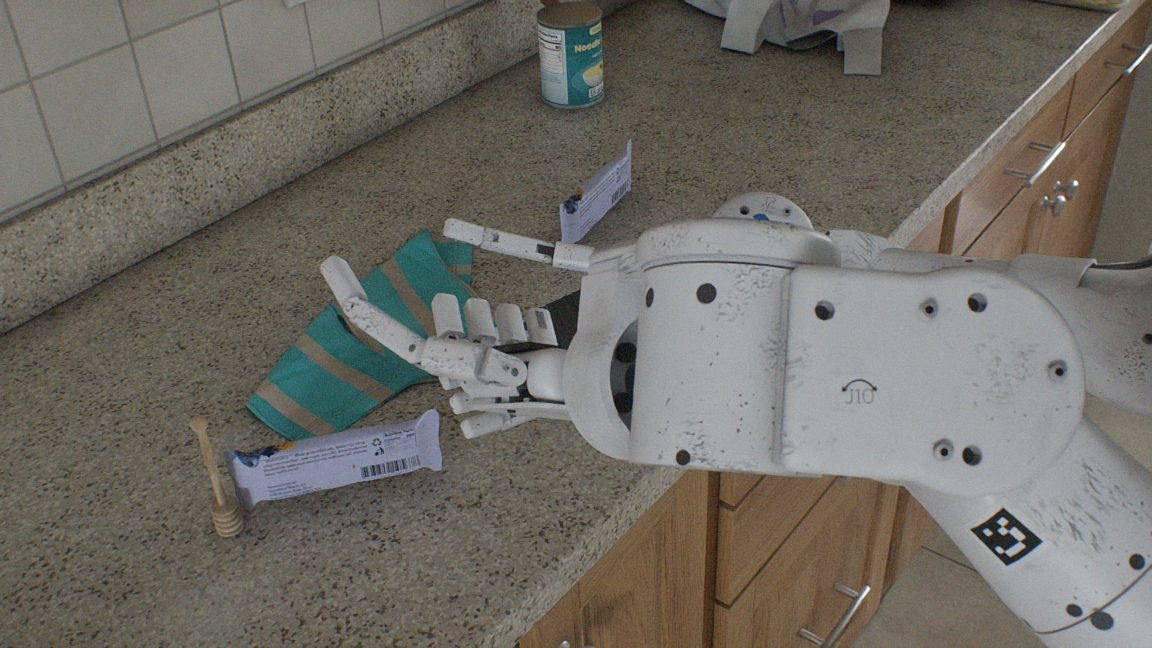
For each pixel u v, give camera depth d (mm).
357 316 562
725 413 422
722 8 1618
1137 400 730
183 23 1151
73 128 1093
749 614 1300
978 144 1329
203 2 1162
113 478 919
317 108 1314
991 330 406
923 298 408
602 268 503
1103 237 2291
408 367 1014
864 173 1283
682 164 1317
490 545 843
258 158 1269
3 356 1062
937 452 398
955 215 1444
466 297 1104
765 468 420
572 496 882
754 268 428
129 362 1047
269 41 1244
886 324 407
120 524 876
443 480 902
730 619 1254
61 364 1048
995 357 404
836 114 1408
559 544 841
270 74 1260
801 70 1521
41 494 906
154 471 924
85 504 895
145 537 863
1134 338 721
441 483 899
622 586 1007
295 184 1315
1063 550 416
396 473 892
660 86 1496
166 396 1003
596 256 503
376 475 888
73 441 958
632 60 1570
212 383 1016
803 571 1417
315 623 790
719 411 422
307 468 866
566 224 1146
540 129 1406
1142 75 2093
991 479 399
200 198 1224
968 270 410
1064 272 773
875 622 1914
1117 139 2111
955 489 401
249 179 1269
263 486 865
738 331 425
